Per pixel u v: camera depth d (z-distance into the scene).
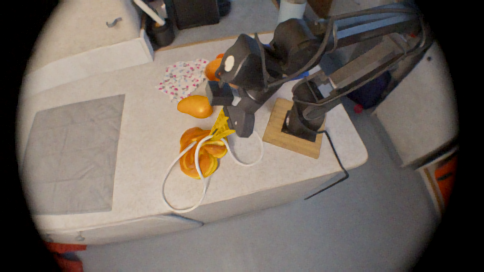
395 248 1.167
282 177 0.511
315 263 1.158
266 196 0.754
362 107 1.629
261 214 1.308
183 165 0.486
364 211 1.298
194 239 1.238
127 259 1.170
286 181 0.506
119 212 0.470
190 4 0.717
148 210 0.473
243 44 0.276
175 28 0.816
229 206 0.767
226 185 0.502
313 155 0.523
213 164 0.497
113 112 0.612
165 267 1.156
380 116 1.548
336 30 0.270
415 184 1.371
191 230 1.264
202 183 0.479
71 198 0.482
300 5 0.545
